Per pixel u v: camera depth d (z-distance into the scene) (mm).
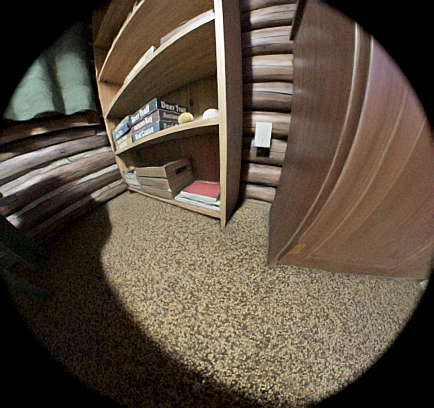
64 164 306
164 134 312
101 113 426
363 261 98
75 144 336
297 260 191
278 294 202
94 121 384
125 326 114
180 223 498
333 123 74
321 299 147
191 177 651
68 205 373
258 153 464
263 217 509
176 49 128
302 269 248
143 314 156
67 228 375
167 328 138
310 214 142
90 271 211
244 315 171
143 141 375
